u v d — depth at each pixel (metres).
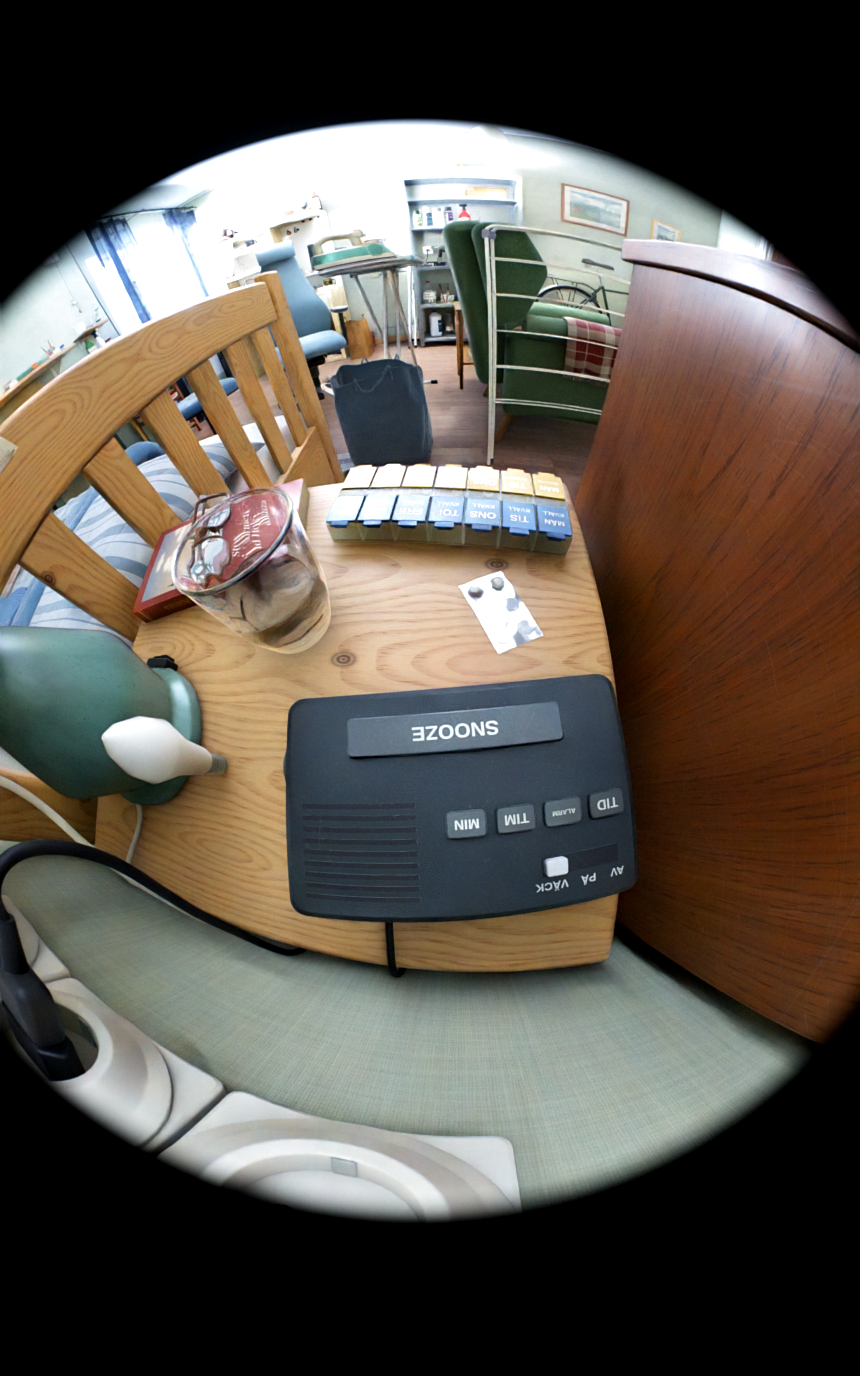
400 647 0.211
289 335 0.398
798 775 0.064
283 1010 0.095
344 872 0.115
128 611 0.258
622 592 0.230
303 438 0.588
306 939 0.147
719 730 0.118
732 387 0.066
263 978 0.119
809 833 0.051
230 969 0.118
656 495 0.162
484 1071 0.063
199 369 0.252
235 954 0.136
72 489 1.111
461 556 0.234
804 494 0.052
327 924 0.151
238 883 0.162
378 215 0.827
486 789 0.122
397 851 0.117
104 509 0.373
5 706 0.071
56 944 0.058
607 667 0.192
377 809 0.124
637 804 0.189
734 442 0.081
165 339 0.173
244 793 0.185
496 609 0.214
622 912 0.170
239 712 0.206
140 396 0.186
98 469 0.178
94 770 0.114
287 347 0.421
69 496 1.106
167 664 0.207
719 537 0.111
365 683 0.204
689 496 0.128
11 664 0.075
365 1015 0.104
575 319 0.603
